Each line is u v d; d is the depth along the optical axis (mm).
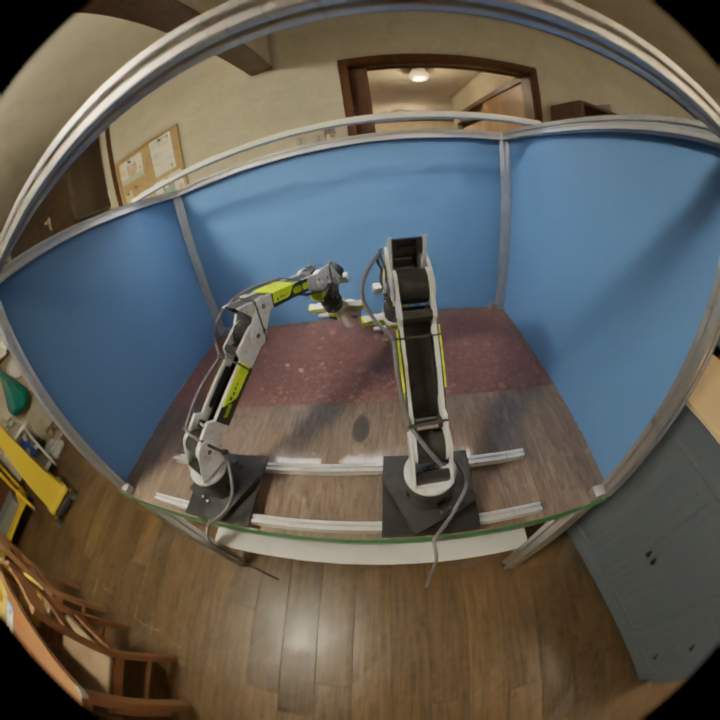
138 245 690
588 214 443
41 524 830
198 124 1013
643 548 472
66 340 427
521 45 688
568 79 757
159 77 85
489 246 970
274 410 786
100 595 633
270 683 523
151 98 814
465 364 845
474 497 467
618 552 592
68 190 776
